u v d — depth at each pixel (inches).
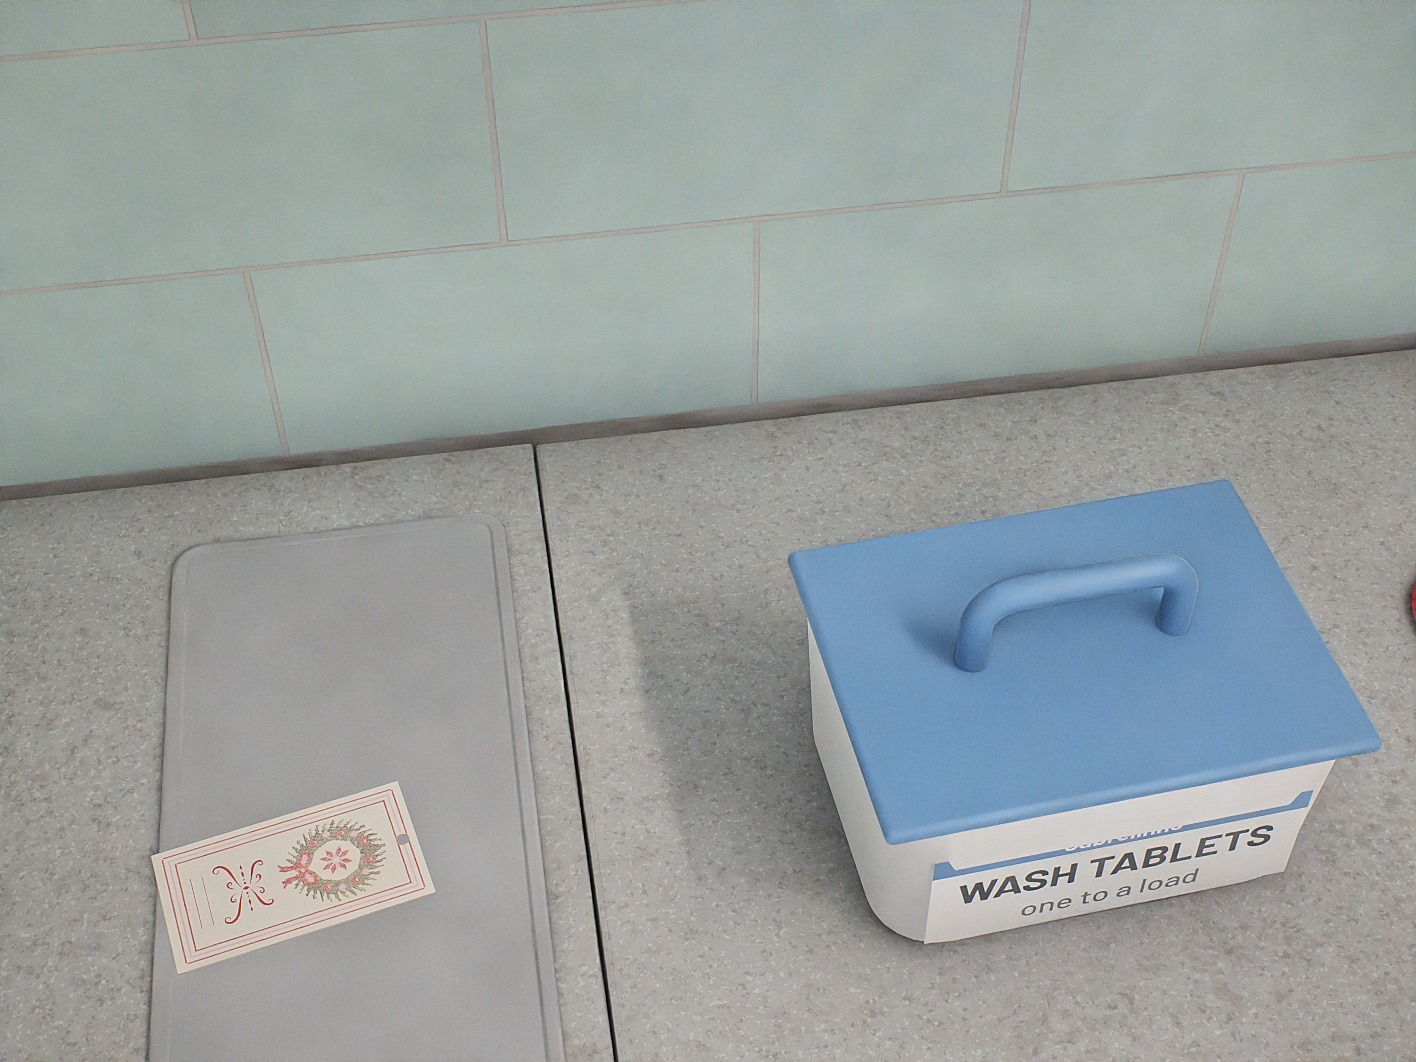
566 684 29.40
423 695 28.93
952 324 32.67
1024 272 32.09
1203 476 32.12
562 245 30.27
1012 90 29.47
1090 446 32.63
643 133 29.02
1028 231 31.48
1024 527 26.89
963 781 23.91
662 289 31.19
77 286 29.44
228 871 26.77
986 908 25.22
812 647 26.49
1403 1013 25.26
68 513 31.70
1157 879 25.67
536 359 31.84
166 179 28.34
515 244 30.12
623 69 28.18
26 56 26.61
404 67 27.61
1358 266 33.13
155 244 29.11
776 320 32.02
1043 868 24.84
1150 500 27.24
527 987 25.53
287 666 29.34
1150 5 28.76
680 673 29.29
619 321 31.53
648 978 25.69
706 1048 24.98
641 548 31.08
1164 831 24.85
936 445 32.68
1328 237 32.56
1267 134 30.81
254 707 28.80
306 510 31.71
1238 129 30.65
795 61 28.53
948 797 23.75
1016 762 24.10
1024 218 31.28
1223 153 30.95
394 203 29.24
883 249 31.29
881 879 25.23
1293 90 30.27
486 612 30.06
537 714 28.76
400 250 29.87
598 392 32.55
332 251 29.69
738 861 26.95
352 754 28.19
